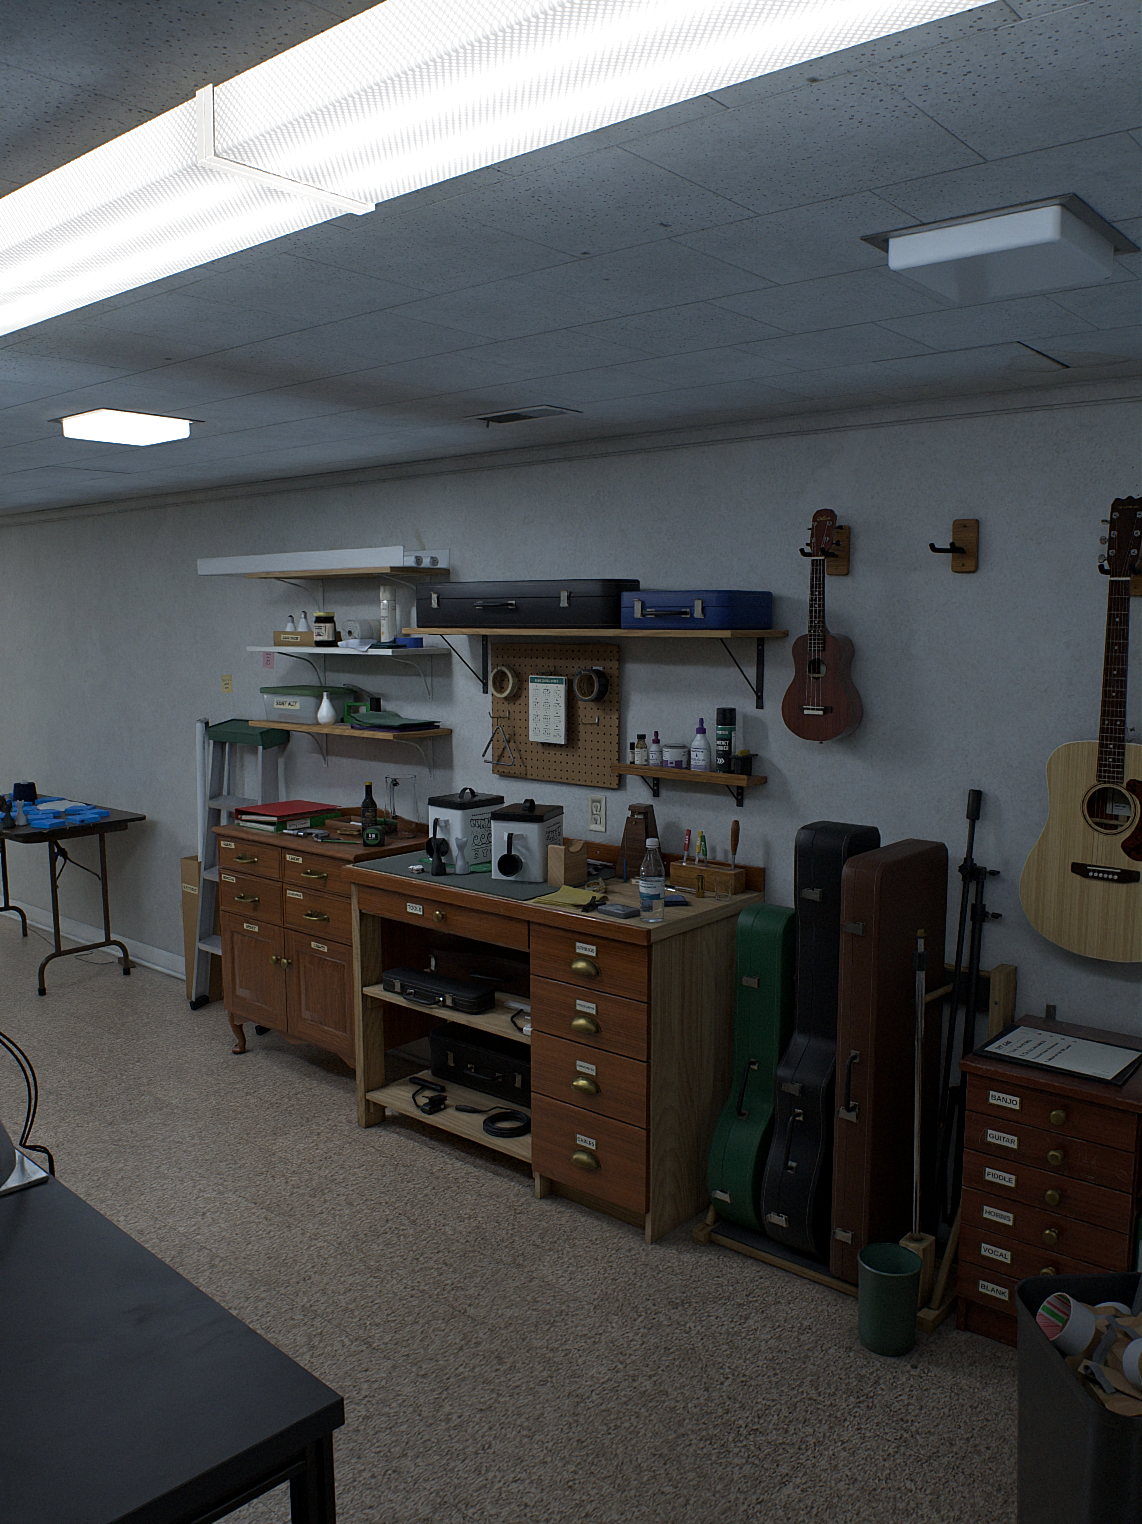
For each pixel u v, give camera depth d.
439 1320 2.792
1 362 2.490
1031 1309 2.055
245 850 4.315
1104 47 1.108
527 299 2.034
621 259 1.804
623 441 3.572
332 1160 3.630
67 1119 3.910
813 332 2.264
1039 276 1.720
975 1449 2.336
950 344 2.353
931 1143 3.056
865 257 1.787
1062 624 2.826
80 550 5.752
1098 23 1.063
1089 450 2.749
